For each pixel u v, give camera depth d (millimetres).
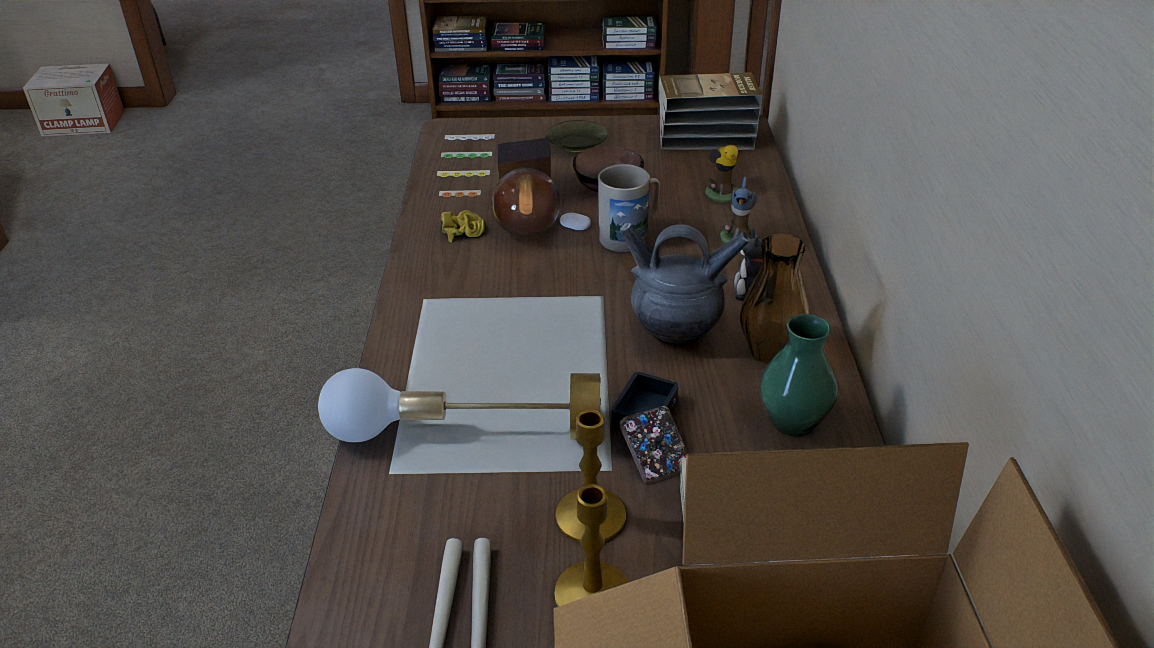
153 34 3854
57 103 3694
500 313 1599
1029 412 962
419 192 1915
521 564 1194
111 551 2160
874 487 907
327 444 2415
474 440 1366
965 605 916
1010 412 1004
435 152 2046
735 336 1544
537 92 3713
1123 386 794
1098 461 835
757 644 1028
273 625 2002
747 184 1924
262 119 3864
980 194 1070
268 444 2415
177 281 2985
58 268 3045
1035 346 947
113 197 3394
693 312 1445
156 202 3361
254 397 2558
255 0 4948
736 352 1512
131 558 2143
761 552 938
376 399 1316
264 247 3128
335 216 3274
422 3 3471
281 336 2762
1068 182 878
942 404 1192
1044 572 810
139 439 2440
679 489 1288
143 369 2653
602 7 3723
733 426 1382
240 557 2142
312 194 3391
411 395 1337
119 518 2236
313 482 2315
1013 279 992
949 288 1164
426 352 1521
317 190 3409
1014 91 983
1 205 3358
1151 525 758
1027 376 965
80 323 2818
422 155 2036
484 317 1591
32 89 3653
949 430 1171
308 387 2586
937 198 1198
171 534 2193
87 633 1990
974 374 1094
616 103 3712
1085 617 755
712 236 1776
